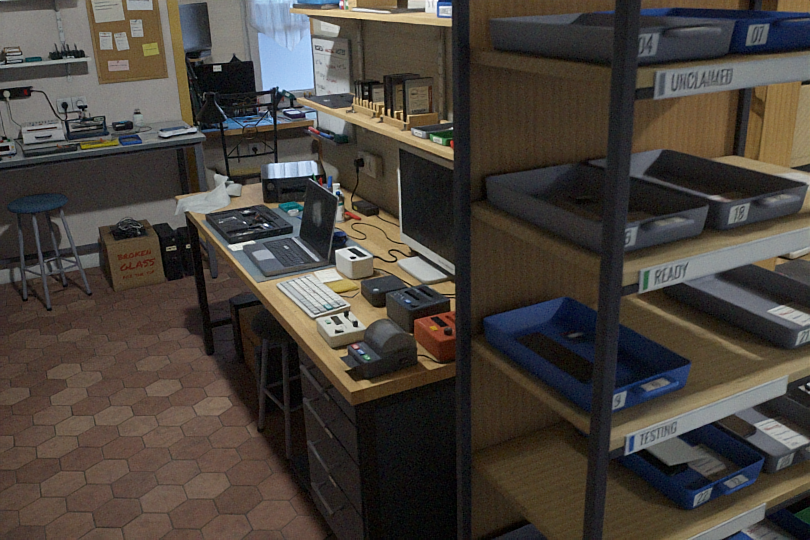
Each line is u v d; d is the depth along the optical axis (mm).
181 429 3162
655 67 850
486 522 1439
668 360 1123
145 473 2880
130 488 2797
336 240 2827
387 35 2858
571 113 1234
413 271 2483
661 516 1187
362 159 3200
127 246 4528
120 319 4207
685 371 1079
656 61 875
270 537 2530
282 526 2579
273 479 2823
